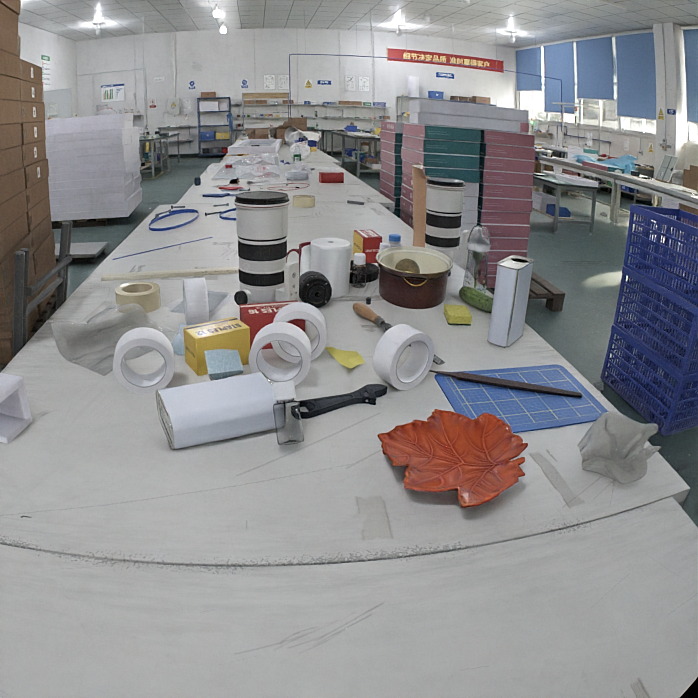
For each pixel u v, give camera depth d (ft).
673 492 1.751
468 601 1.499
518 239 10.337
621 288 6.860
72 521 1.974
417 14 34.962
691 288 5.639
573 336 9.099
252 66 46.222
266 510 2.076
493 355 3.352
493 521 1.876
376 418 2.723
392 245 5.151
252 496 2.166
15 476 2.230
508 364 3.211
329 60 45.878
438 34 42.946
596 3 22.052
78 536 1.891
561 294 10.259
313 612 1.544
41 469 2.300
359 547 1.837
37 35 36.151
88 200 19.125
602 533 1.657
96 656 1.338
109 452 2.465
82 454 2.439
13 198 7.906
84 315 4.229
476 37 41.801
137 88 46.942
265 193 3.866
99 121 19.330
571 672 1.082
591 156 25.390
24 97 8.528
